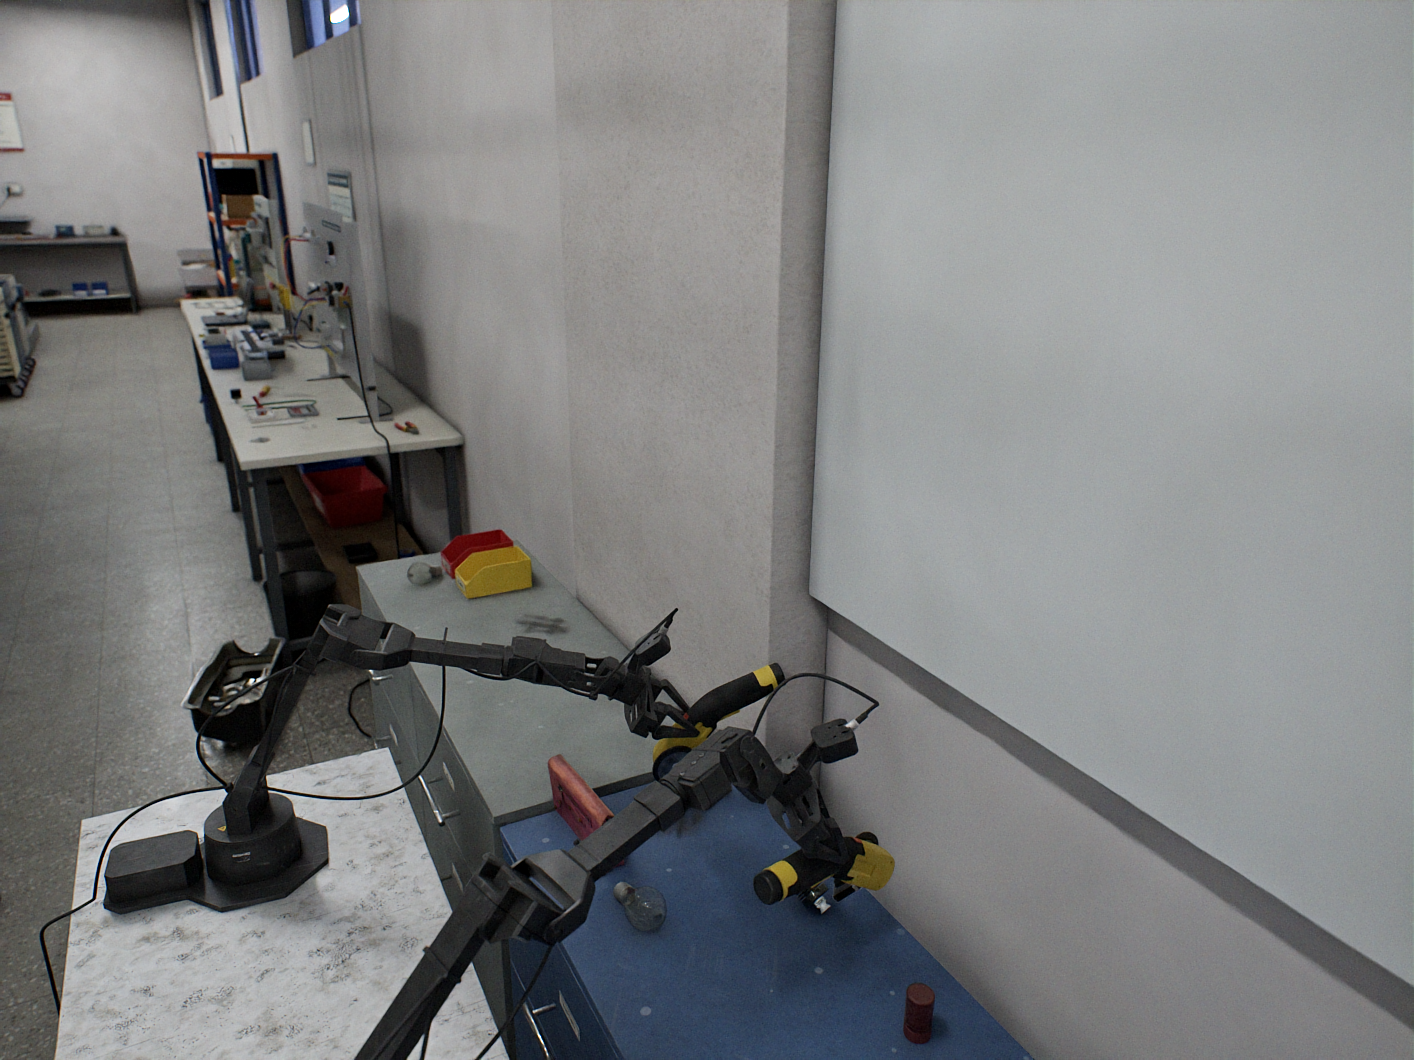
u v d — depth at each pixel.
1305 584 0.925
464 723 1.950
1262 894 1.068
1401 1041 0.965
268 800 1.585
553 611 2.428
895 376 1.395
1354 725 0.907
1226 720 1.019
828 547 1.608
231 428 3.819
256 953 1.398
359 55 4.289
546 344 2.782
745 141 1.502
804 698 1.754
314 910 1.475
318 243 4.167
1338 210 0.852
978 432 1.267
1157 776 1.106
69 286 12.182
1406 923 0.896
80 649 3.991
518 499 3.250
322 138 5.410
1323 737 0.934
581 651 2.233
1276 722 0.972
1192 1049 1.182
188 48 12.013
